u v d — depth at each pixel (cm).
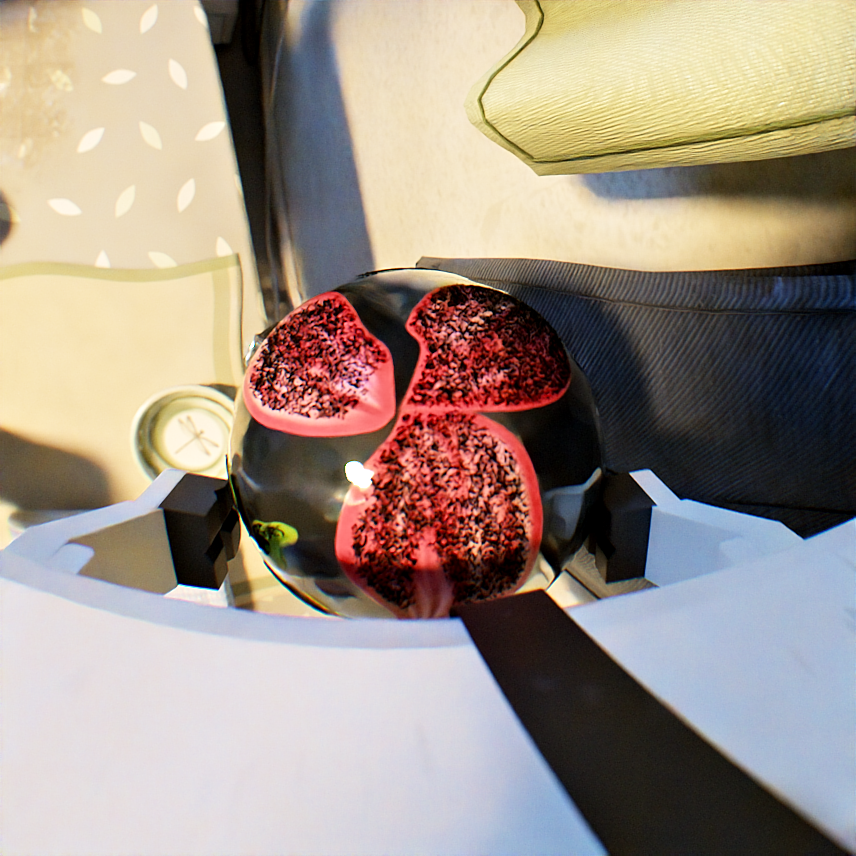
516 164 33.4
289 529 5.7
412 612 5.4
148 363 29.7
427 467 6.1
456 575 5.6
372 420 6.4
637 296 13.8
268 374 7.3
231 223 36.3
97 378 27.0
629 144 12.8
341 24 63.0
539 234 31.9
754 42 9.9
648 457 13.4
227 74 116.3
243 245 36.5
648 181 24.5
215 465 29.4
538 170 18.2
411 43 45.5
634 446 13.7
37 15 29.5
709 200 21.6
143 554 5.3
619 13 14.2
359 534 5.6
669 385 12.4
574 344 15.6
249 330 35.0
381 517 5.7
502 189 34.9
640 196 25.0
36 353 24.7
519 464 6.6
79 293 27.9
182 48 36.7
